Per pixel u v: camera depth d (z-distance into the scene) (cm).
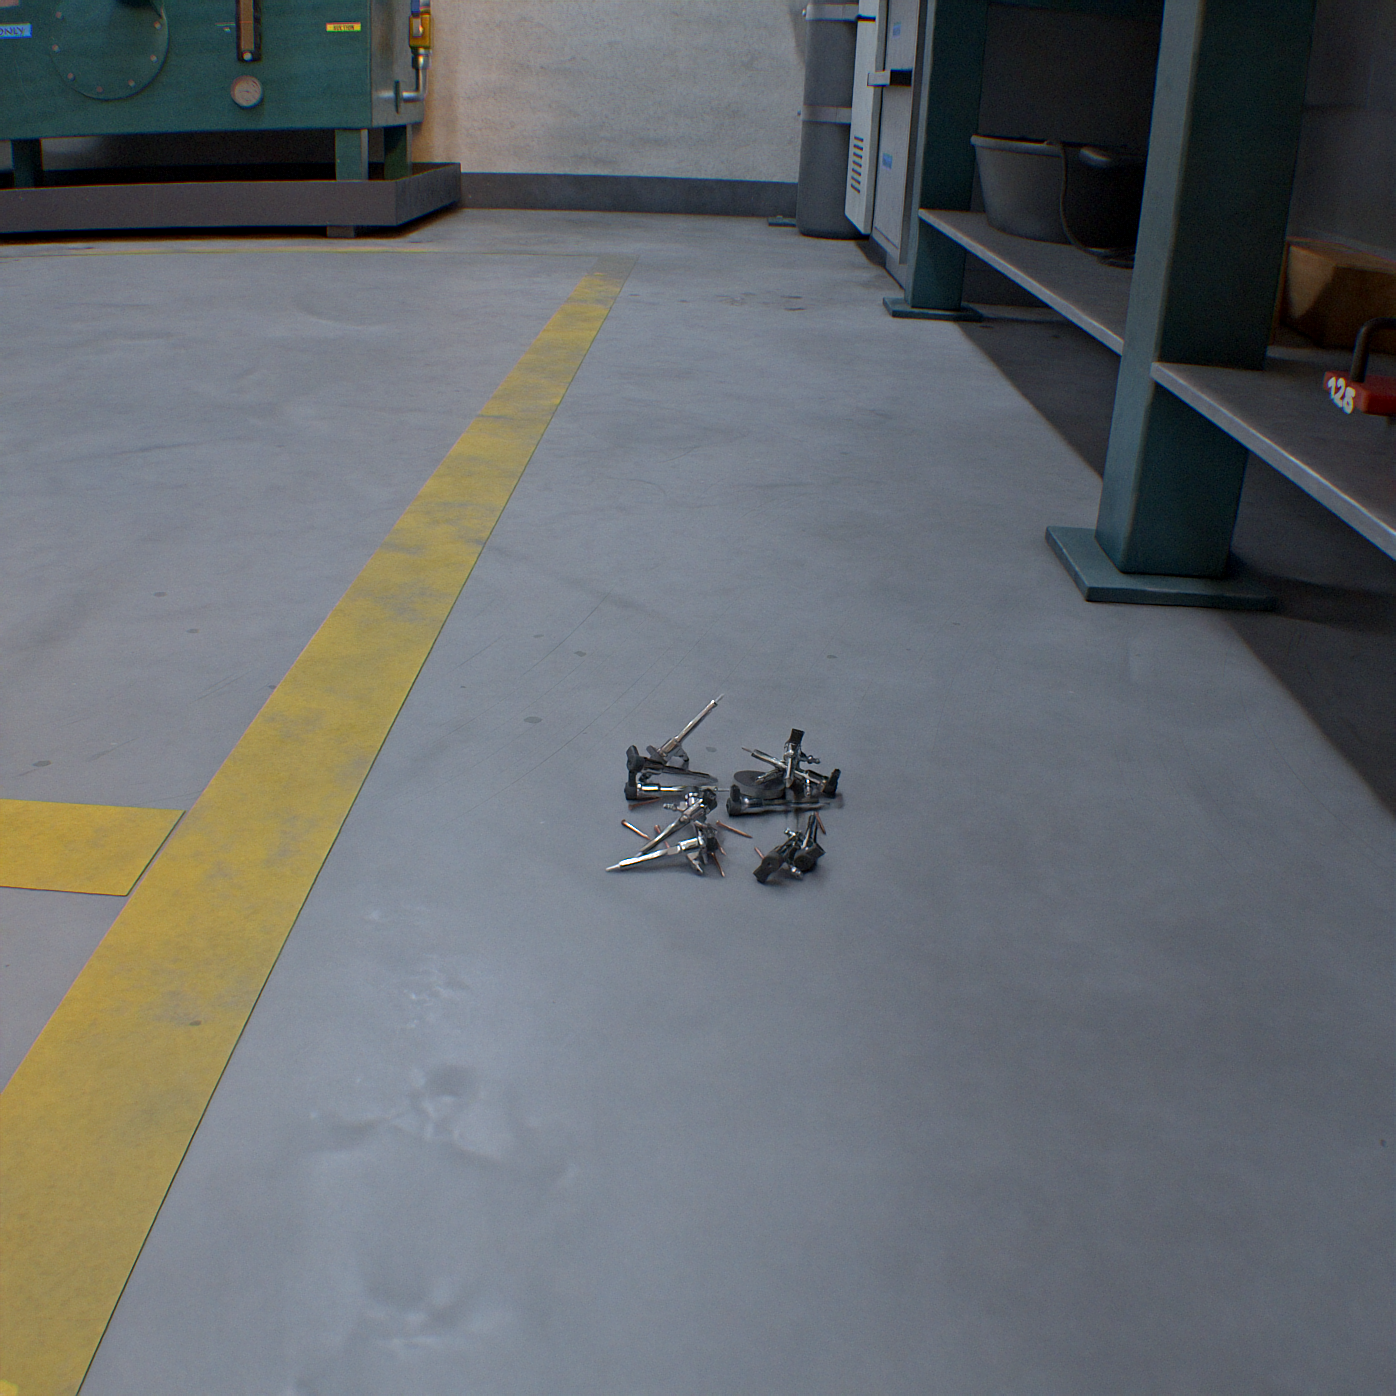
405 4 301.0
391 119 299.7
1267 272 86.3
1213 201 84.4
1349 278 99.5
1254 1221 41.7
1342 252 109.6
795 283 236.1
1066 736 74.3
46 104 280.3
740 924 56.8
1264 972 54.5
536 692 76.8
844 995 52.6
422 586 91.3
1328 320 101.1
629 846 62.1
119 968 51.6
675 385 152.7
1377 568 104.8
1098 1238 41.2
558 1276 39.3
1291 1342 37.1
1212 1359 36.6
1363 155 180.3
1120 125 210.8
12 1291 36.7
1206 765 71.7
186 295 208.9
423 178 303.0
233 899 56.5
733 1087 47.5
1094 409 152.4
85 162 349.2
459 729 72.2
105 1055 46.9
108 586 89.6
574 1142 44.6
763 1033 50.3
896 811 66.0
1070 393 159.9
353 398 142.3
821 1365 36.6
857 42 283.2
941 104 194.1
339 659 79.8
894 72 210.8
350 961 53.2
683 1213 41.9
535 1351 36.6
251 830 61.7
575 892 58.5
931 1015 51.6
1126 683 81.3
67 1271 37.7
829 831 64.1
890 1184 43.3
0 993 49.7
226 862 59.1
